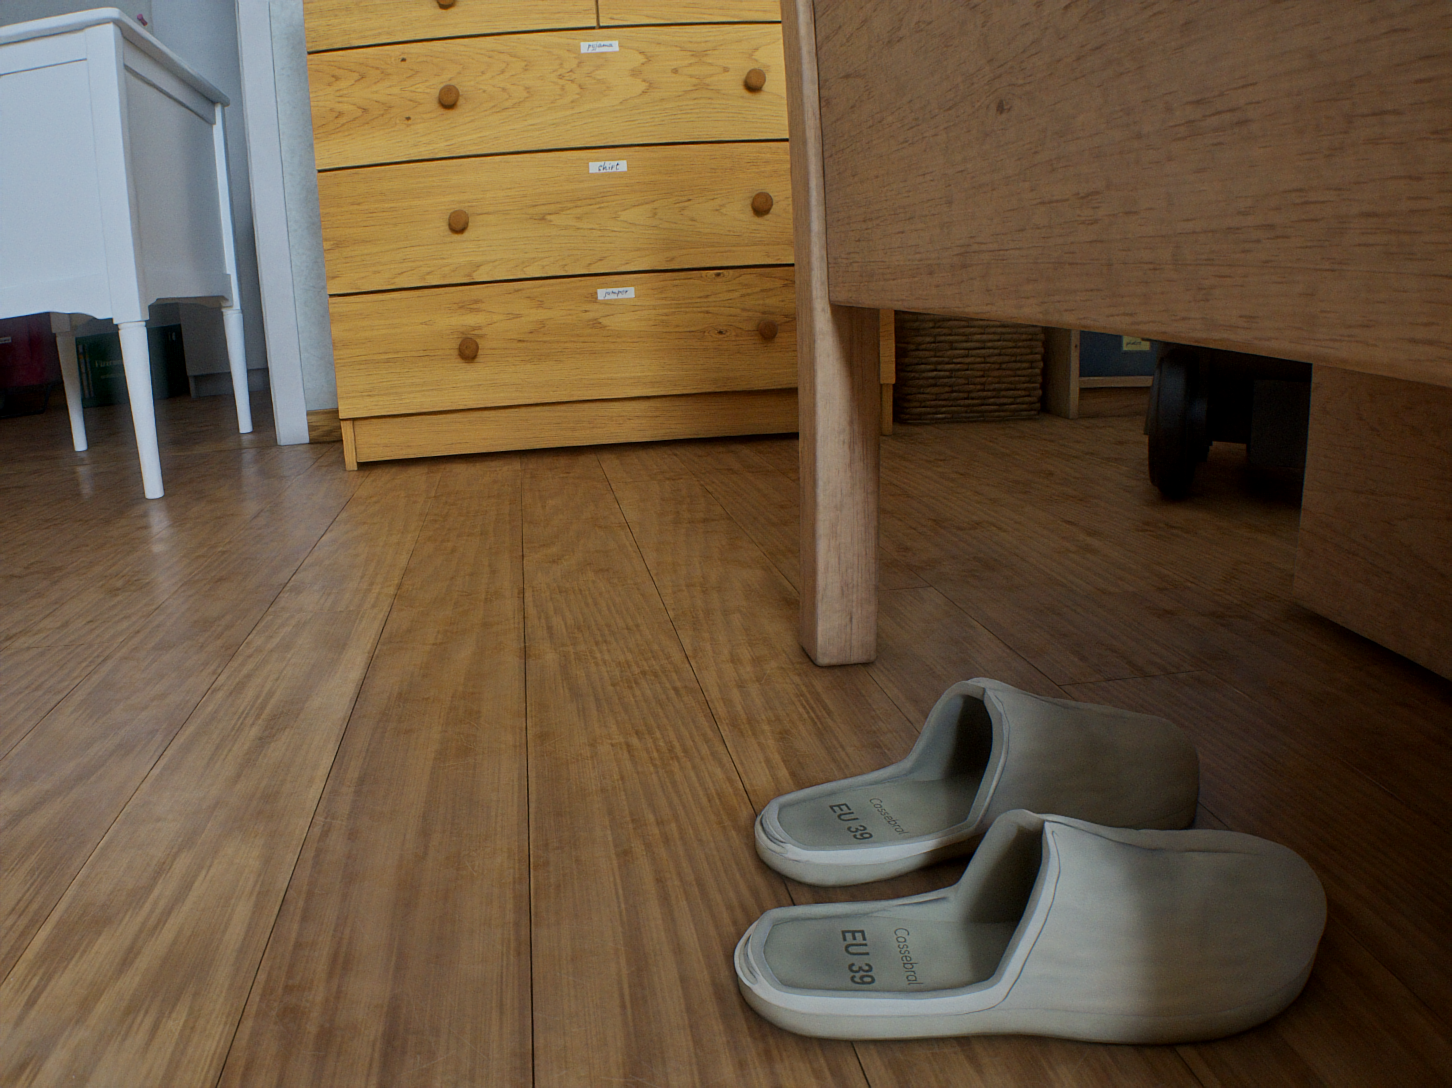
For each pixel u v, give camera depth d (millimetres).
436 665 865
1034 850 425
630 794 625
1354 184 214
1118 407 1918
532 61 1629
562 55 1626
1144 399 1912
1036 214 396
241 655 925
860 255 632
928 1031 390
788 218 1696
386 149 1672
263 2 1979
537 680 816
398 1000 452
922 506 1280
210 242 2256
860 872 504
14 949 499
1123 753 501
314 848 589
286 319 2166
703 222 1701
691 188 1685
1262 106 245
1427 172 187
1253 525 1087
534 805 622
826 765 637
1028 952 375
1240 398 1246
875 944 433
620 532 1258
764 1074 387
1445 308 190
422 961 479
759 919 454
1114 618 837
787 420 1823
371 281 1733
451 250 1718
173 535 1444
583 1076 397
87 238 1630
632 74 1633
